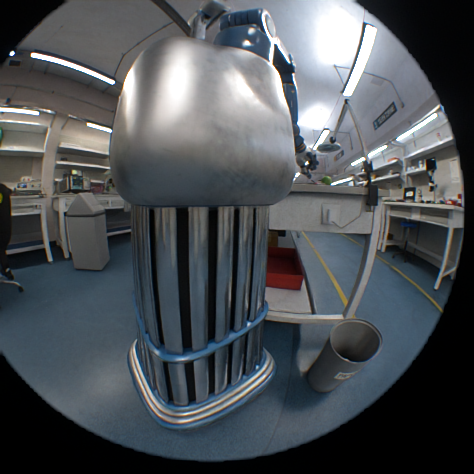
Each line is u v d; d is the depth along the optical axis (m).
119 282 1.143
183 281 0.205
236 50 0.149
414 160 0.782
